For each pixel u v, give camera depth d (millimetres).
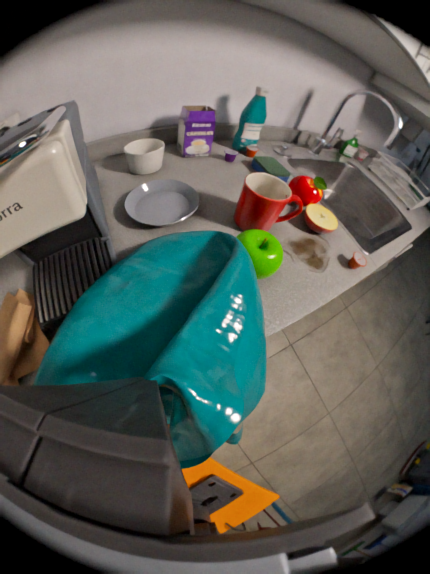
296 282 338
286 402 1054
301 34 151
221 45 205
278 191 327
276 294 321
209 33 157
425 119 294
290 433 966
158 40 149
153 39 141
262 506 187
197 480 207
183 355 126
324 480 797
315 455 900
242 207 320
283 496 731
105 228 269
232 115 467
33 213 106
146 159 353
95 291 189
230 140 535
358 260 352
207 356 144
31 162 73
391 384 1186
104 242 293
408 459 825
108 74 199
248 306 192
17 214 96
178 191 375
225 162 463
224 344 165
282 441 938
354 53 180
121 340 177
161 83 287
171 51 196
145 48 163
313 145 570
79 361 149
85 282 235
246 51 234
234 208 388
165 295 208
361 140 737
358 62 229
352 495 692
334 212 449
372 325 1388
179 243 257
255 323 199
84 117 283
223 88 358
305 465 862
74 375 141
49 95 164
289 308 314
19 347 185
